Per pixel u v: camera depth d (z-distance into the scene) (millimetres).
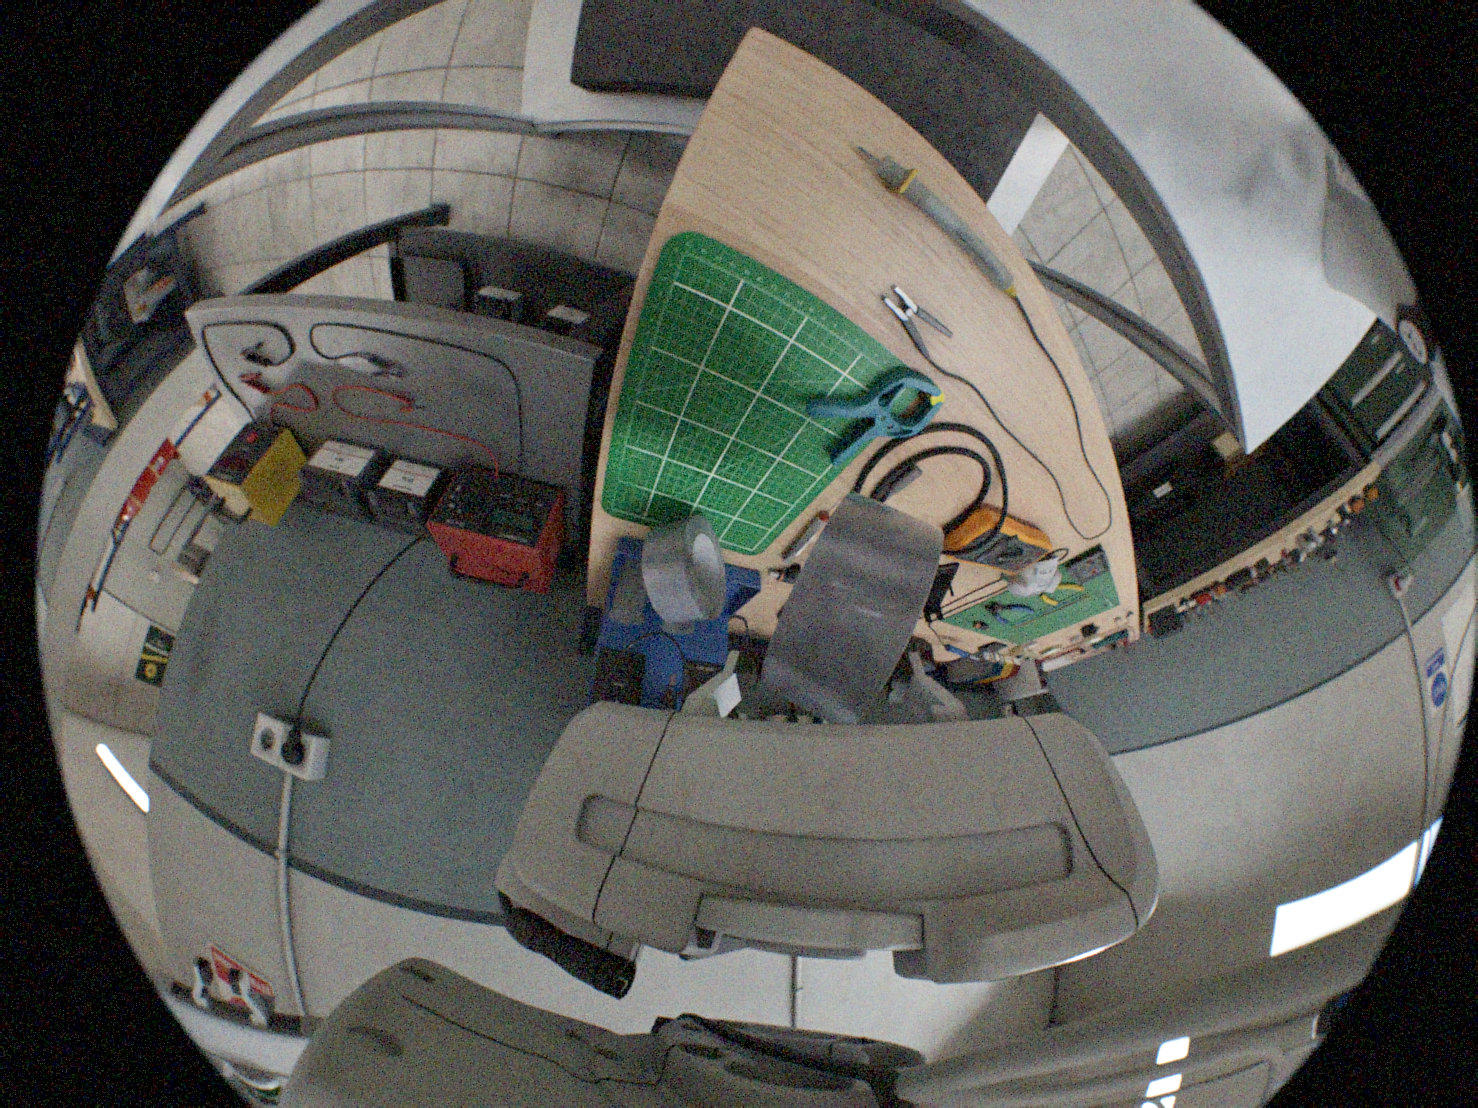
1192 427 603
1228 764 498
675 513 355
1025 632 794
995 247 113
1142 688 1049
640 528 382
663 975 353
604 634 444
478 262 419
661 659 473
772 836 71
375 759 291
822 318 173
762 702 728
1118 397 816
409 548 413
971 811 64
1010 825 57
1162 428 849
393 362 217
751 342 190
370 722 309
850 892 55
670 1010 315
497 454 385
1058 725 76
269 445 171
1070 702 1423
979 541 342
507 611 528
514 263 453
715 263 142
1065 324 656
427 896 241
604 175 414
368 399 242
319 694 262
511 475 426
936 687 112
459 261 397
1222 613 702
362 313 149
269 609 226
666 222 119
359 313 146
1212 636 739
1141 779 901
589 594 547
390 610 395
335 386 201
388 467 324
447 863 289
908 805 70
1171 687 900
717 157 89
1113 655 1249
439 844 297
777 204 113
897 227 117
